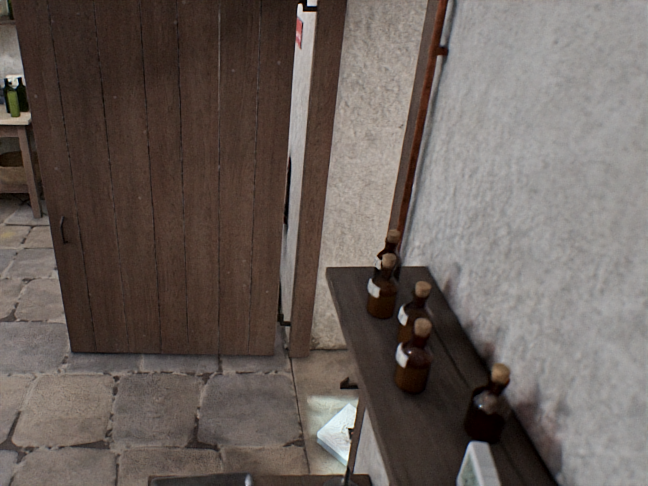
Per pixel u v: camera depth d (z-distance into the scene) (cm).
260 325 287.9
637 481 54.3
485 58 83.8
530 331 72.3
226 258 268.1
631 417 55.0
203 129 236.2
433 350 86.3
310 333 290.3
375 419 74.7
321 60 221.0
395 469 68.0
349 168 250.8
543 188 69.4
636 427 54.4
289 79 224.8
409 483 66.4
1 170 428.0
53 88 229.2
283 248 320.9
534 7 71.1
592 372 60.6
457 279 93.7
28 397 274.5
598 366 59.7
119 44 219.8
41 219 430.4
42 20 216.0
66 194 253.2
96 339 295.5
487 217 83.5
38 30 217.9
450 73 96.1
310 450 247.6
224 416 264.0
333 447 242.8
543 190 69.4
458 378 81.1
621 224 56.3
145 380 284.3
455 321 92.3
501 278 79.5
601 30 58.9
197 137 238.1
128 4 212.4
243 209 254.7
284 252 316.5
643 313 53.4
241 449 248.2
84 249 267.7
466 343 87.6
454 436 72.3
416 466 68.4
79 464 241.4
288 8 211.5
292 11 212.0
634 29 54.3
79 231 263.0
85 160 244.7
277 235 261.0
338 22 214.0
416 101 111.2
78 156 243.9
